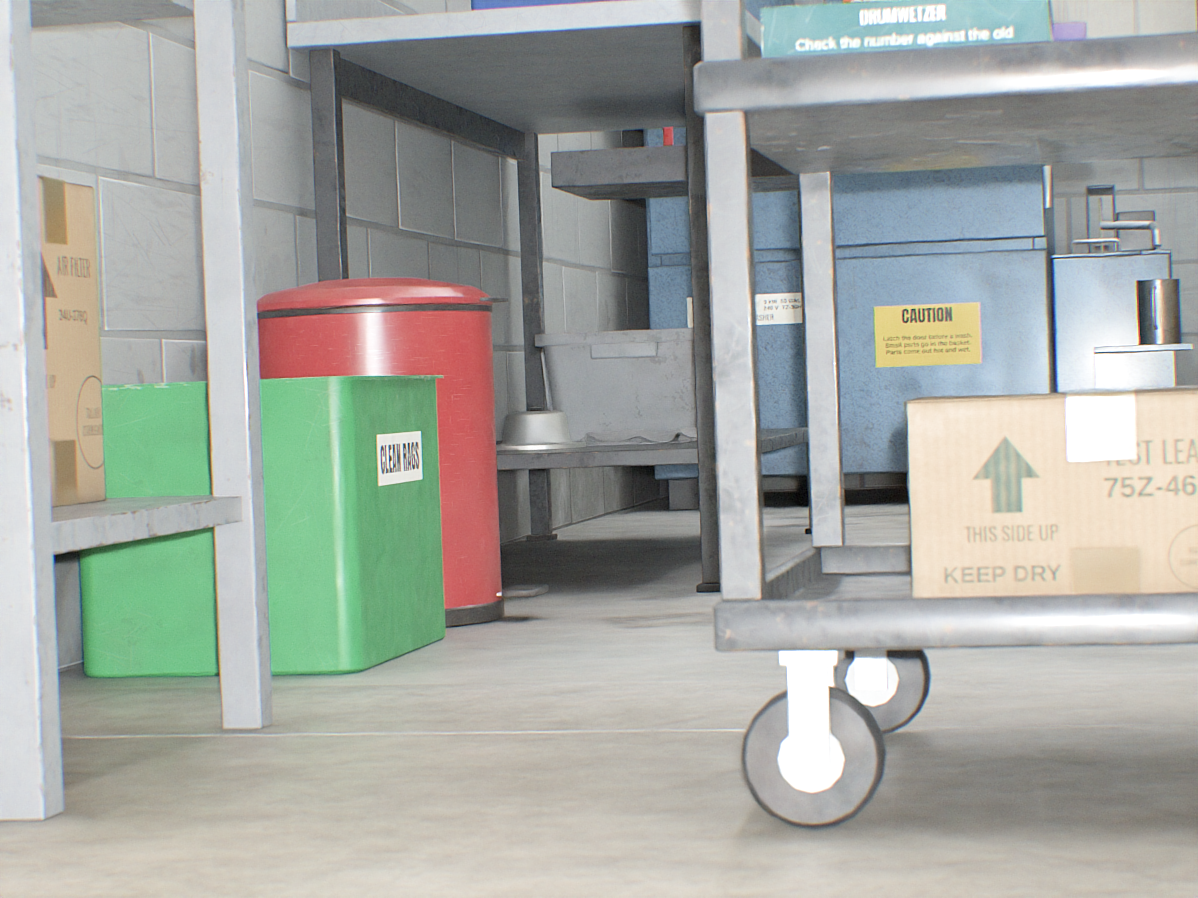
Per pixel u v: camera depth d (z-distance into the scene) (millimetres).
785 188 5296
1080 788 1968
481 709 2598
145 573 3018
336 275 4073
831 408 2339
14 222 1983
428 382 3316
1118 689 2571
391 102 4463
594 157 5037
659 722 2447
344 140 4360
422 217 4839
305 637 2983
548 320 5905
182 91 3595
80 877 1748
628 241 6925
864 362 6505
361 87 4284
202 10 2493
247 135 2519
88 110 3259
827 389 2339
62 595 3130
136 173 3416
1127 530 1874
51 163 3144
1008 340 6435
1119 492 1874
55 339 2371
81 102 3237
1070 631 1746
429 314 3509
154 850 1843
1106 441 1875
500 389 5419
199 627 3007
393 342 3489
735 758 2192
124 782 2183
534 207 5490
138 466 3016
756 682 2746
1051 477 1882
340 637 2976
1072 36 1970
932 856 1711
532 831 1865
